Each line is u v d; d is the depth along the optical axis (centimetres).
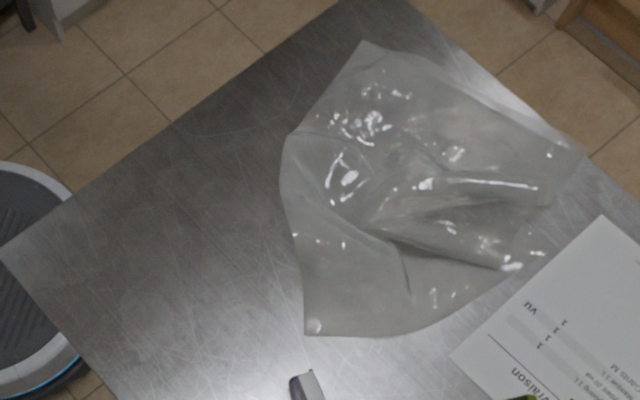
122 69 166.6
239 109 61.2
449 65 61.7
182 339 55.9
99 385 146.4
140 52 167.7
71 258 58.0
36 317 122.9
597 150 156.9
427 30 62.7
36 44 169.3
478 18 167.1
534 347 54.7
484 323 55.3
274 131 60.5
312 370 49.6
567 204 57.8
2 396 127.5
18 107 164.8
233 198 59.0
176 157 60.2
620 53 162.8
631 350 54.4
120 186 59.6
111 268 57.7
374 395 54.2
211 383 54.9
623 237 56.9
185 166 59.9
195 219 58.6
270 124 60.7
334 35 62.9
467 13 167.5
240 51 166.9
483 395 53.9
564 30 165.4
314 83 61.7
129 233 58.5
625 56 162.3
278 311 56.2
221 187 59.3
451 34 166.1
